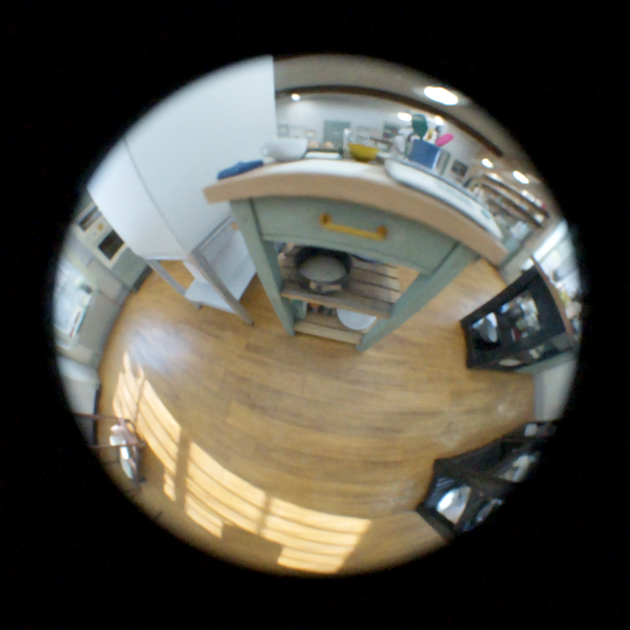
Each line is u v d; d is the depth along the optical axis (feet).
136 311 3.314
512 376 2.258
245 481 1.559
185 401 2.251
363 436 2.190
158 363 2.563
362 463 1.892
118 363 2.185
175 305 3.478
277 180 0.501
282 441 2.127
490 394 2.191
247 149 1.142
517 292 1.365
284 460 1.924
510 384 2.136
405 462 1.790
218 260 2.439
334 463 1.919
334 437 2.198
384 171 0.694
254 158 1.373
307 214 0.762
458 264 0.671
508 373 2.361
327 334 2.760
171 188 0.612
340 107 5.014
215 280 1.821
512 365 2.159
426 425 2.163
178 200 0.756
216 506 0.972
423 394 2.522
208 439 1.927
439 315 3.503
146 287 3.919
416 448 1.924
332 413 2.435
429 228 0.598
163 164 0.381
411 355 2.973
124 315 3.183
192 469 1.411
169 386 2.338
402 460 1.828
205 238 1.366
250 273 3.016
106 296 2.337
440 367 2.793
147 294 3.722
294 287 1.759
